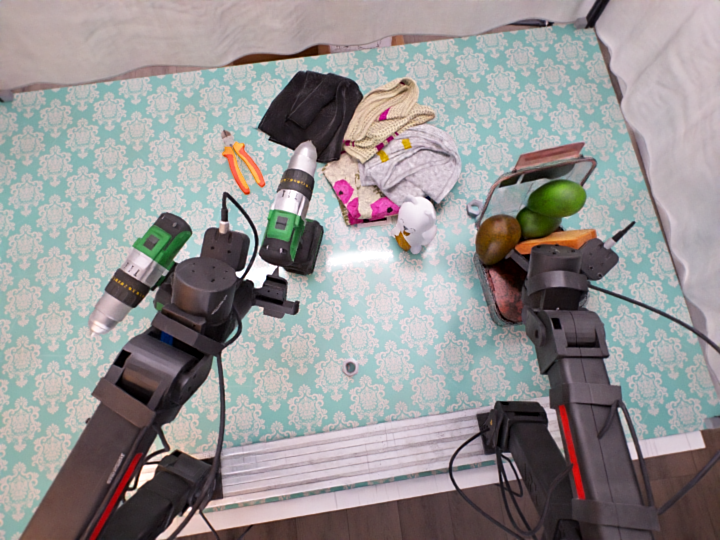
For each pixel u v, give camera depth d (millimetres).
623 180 1011
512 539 1658
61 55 982
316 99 1004
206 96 1057
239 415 883
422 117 971
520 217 856
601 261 650
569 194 767
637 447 475
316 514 1674
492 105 1056
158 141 1028
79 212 985
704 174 869
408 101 980
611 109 1056
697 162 871
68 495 421
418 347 918
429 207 847
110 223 979
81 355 910
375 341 920
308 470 831
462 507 1683
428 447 842
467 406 890
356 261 961
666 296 947
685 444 878
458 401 892
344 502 849
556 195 774
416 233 870
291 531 1660
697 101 873
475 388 899
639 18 980
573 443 502
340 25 1036
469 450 841
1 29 915
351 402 891
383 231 978
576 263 596
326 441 849
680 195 939
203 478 710
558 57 1090
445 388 898
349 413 885
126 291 716
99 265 956
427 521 1671
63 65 1007
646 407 892
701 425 884
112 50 1003
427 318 932
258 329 925
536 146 1031
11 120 1039
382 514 1676
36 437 871
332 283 949
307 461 840
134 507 600
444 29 1085
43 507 417
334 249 968
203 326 483
